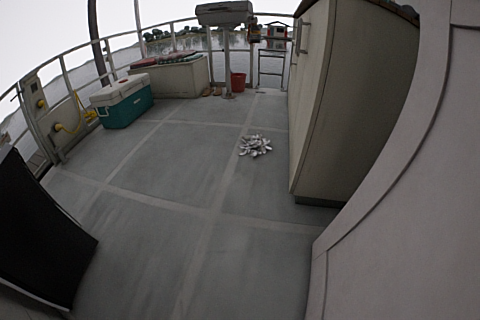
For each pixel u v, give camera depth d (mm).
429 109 146
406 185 209
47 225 357
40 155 1217
